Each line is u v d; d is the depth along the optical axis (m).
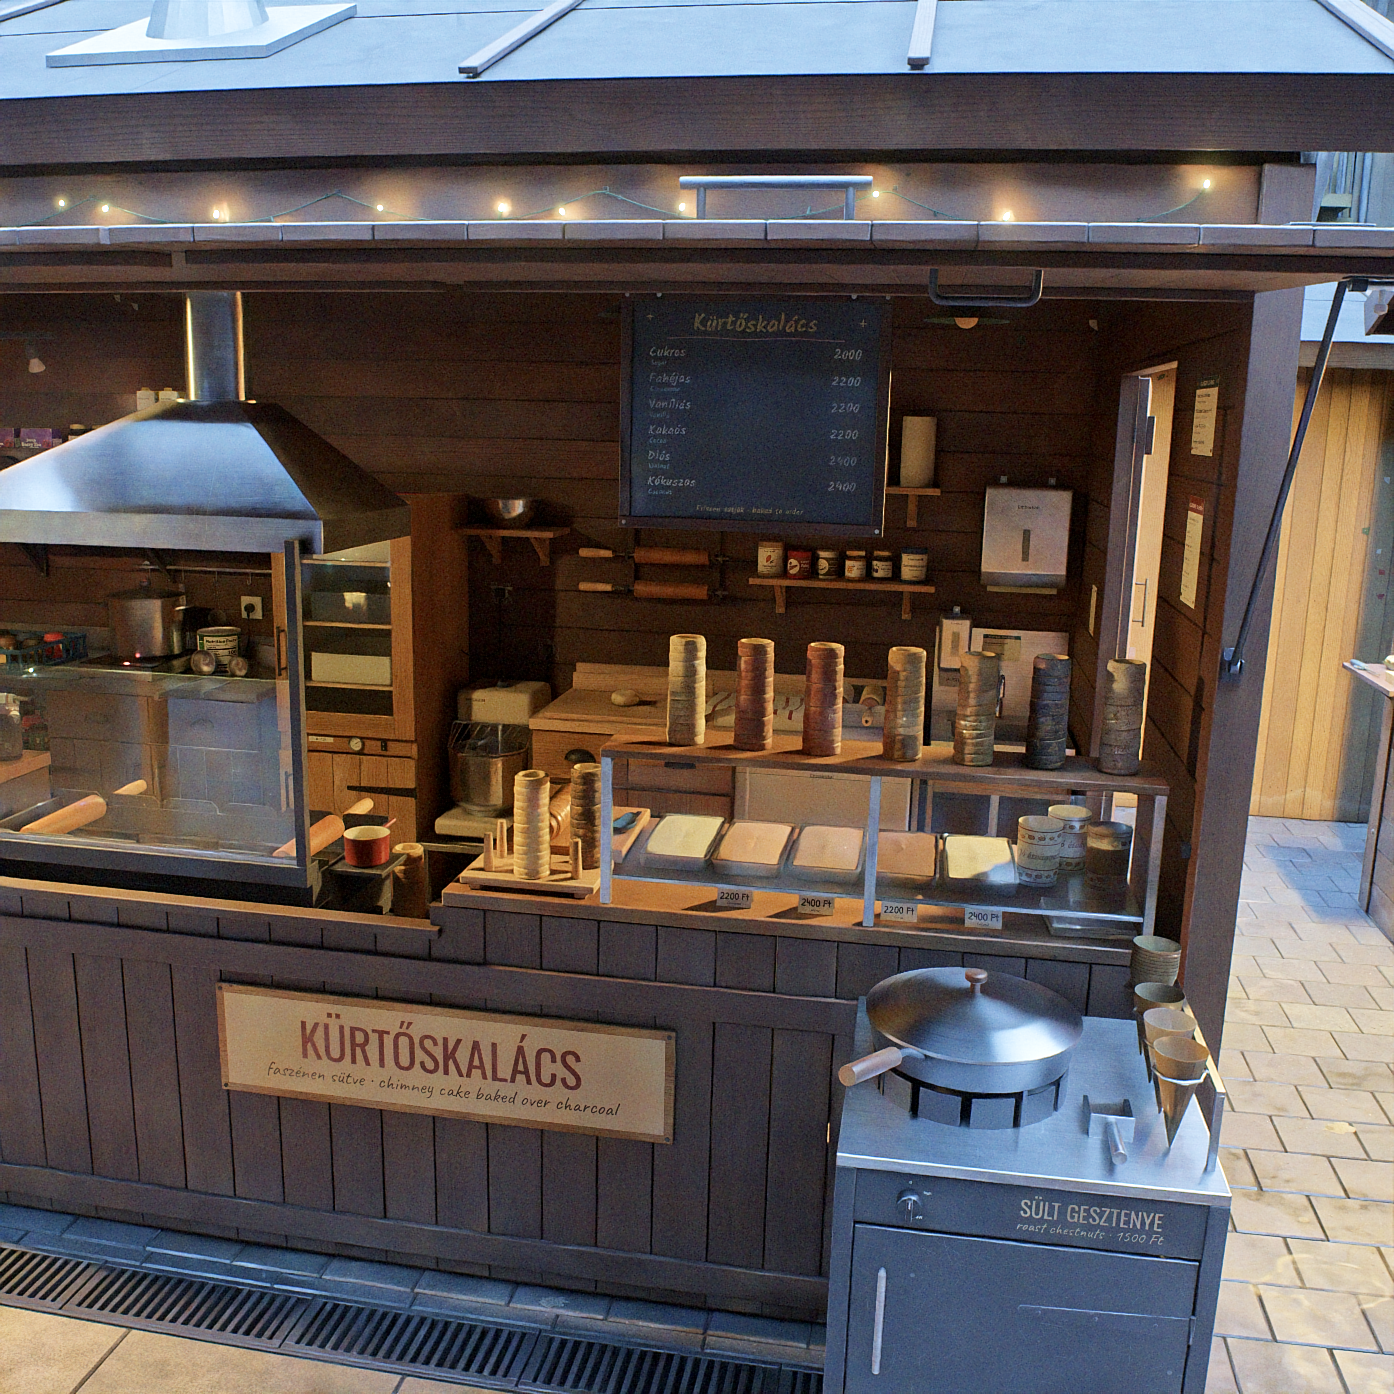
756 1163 2.673
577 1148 2.737
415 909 3.042
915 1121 2.024
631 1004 2.635
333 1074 2.789
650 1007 2.629
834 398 2.434
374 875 2.855
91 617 5.169
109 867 2.852
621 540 4.736
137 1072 2.895
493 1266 2.833
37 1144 2.985
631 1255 2.752
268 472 2.702
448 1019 2.714
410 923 2.701
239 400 2.795
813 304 2.407
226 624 5.071
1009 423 4.425
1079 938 2.503
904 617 4.592
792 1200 2.675
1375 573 6.159
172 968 2.824
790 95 2.141
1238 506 2.193
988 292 2.068
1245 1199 3.221
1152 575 6.341
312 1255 2.924
